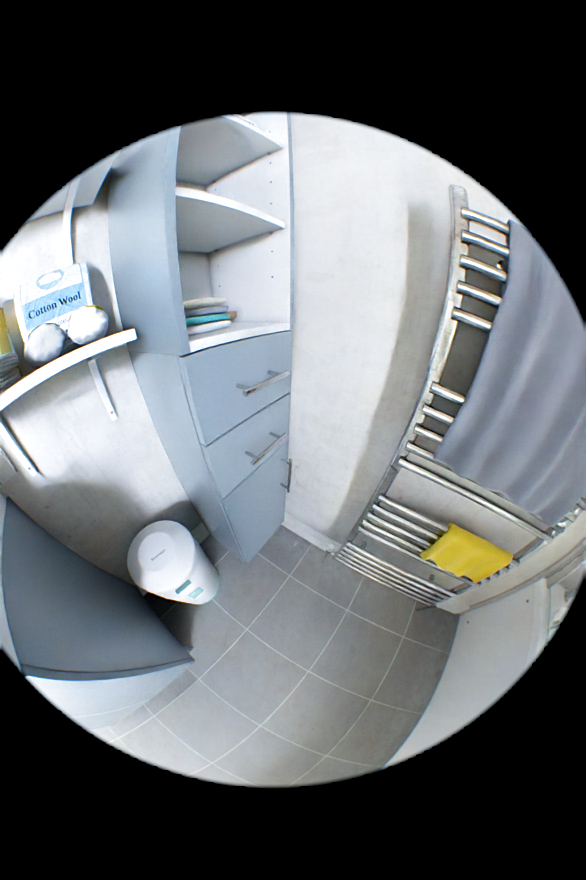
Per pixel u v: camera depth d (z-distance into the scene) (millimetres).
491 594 368
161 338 252
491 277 96
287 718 320
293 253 299
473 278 148
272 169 154
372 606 682
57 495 332
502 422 173
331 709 336
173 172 68
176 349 242
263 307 413
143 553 499
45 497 300
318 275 323
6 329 97
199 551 596
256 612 703
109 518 498
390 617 623
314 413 550
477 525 356
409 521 413
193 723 263
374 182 120
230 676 470
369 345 356
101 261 214
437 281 197
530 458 153
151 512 648
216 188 226
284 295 365
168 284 177
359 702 340
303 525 930
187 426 356
